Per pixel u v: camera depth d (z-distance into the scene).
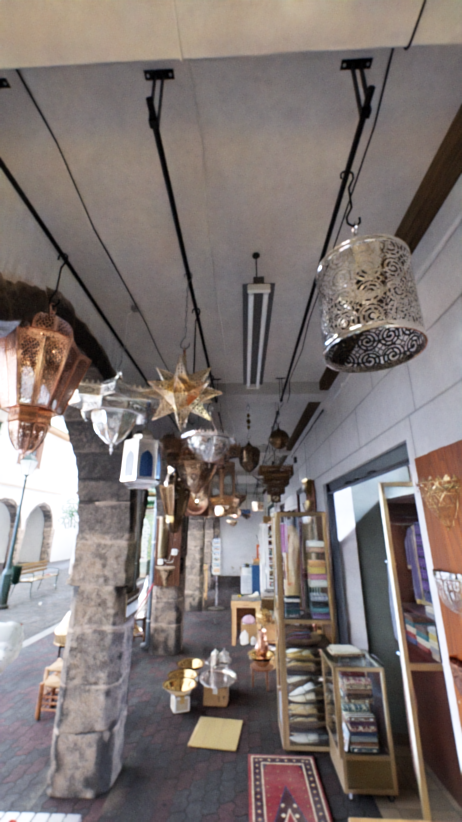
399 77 1.164
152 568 5.884
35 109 1.257
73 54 1.002
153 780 2.690
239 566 14.194
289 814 2.367
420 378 1.716
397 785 2.486
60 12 0.920
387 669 3.323
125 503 3.113
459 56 1.111
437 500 1.535
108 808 2.420
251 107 1.249
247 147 1.380
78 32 0.957
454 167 1.352
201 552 8.542
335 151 1.394
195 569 8.395
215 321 2.549
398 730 3.170
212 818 2.342
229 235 1.797
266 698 3.988
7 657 1.807
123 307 2.390
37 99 1.228
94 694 2.710
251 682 4.399
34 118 1.285
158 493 5.875
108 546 3.056
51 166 1.456
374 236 0.973
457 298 1.415
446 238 1.448
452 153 1.302
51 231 1.777
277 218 1.697
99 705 2.686
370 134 1.333
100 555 3.039
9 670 4.738
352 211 1.658
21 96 1.219
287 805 2.444
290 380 3.566
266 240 1.827
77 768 2.566
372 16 0.925
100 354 2.506
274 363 3.198
